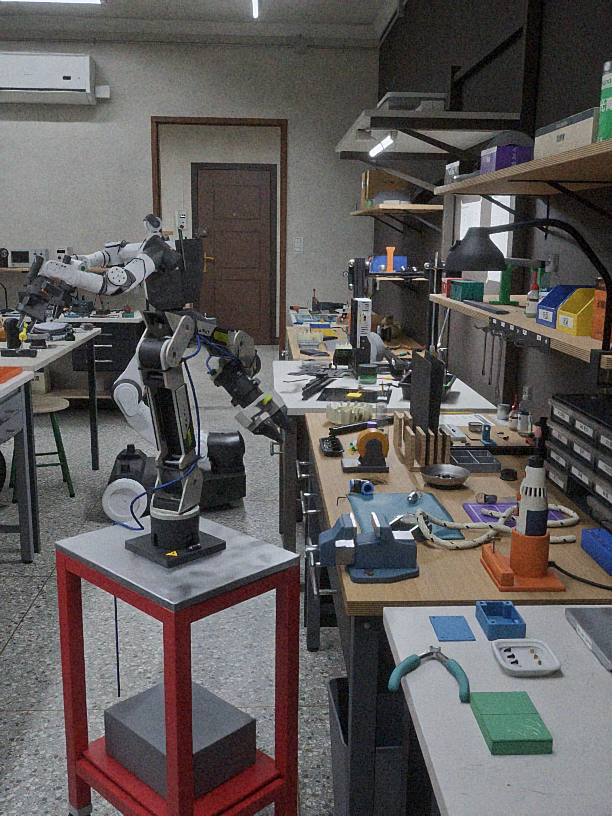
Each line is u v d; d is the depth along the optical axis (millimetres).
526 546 1246
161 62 5575
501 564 1250
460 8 3273
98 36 5521
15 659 2487
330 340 4168
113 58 5554
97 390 5837
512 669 976
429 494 1676
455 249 1153
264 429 1672
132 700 1707
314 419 2360
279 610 1574
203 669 2445
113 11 5294
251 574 1472
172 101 5630
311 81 5649
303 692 2329
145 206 5766
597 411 1586
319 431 2215
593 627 1080
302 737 2119
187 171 9292
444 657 1011
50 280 3179
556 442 1737
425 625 1114
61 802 1865
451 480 1696
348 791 1275
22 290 5844
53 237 5779
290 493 2609
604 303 1309
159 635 2648
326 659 2512
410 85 4405
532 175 1576
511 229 1150
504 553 1373
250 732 1640
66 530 3573
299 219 5838
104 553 1557
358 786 1264
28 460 3232
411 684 966
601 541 1339
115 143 5668
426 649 1049
